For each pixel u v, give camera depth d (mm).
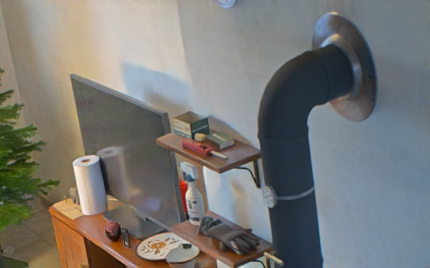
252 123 3877
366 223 3429
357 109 3261
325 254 3716
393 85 3068
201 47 4025
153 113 4545
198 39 4025
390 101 3107
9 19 6473
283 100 3132
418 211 3156
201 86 4127
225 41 3854
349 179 3437
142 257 4710
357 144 3334
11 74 6685
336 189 3525
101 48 5427
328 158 3509
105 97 4934
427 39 2858
